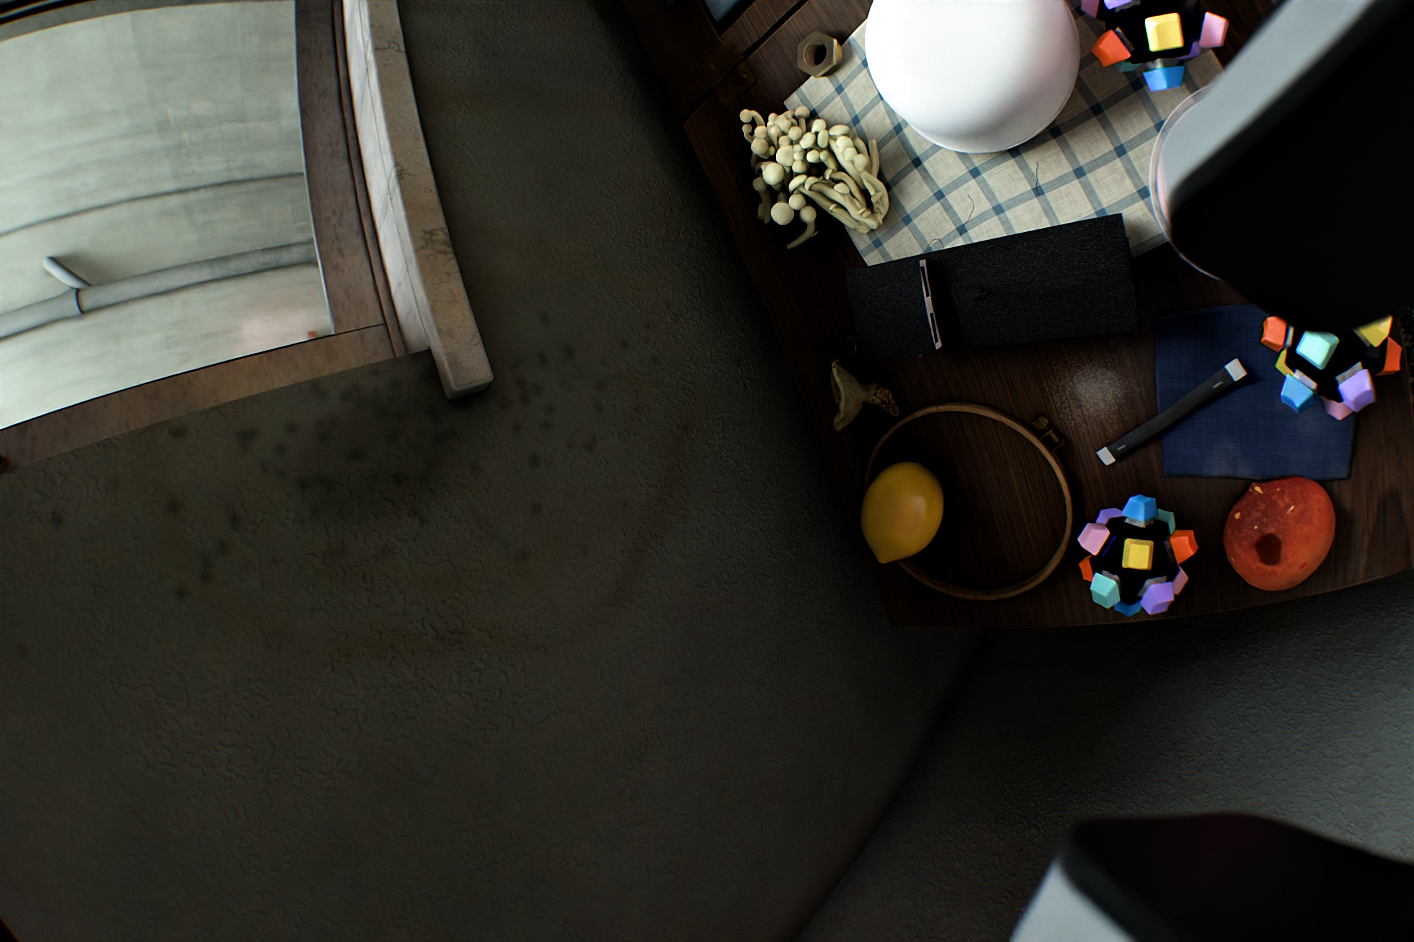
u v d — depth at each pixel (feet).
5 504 0.340
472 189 1.182
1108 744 1.200
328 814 0.568
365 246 1.241
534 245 1.261
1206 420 0.722
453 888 0.635
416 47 1.167
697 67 1.414
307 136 1.178
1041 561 1.048
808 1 1.102
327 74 1.252
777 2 1.159
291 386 0.794
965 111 0.732
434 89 1.177
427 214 0.988
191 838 0.377
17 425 0.499
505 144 1.287
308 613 0.696
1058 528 1.005
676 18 1.412
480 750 0.799
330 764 0.614
